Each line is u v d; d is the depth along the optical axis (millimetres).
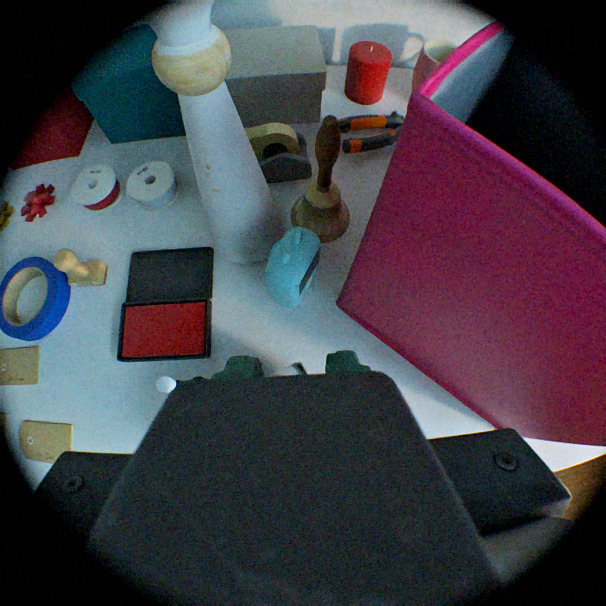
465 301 181
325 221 374
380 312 291
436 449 54
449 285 179
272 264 284
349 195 420
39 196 382
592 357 143
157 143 436
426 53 399
